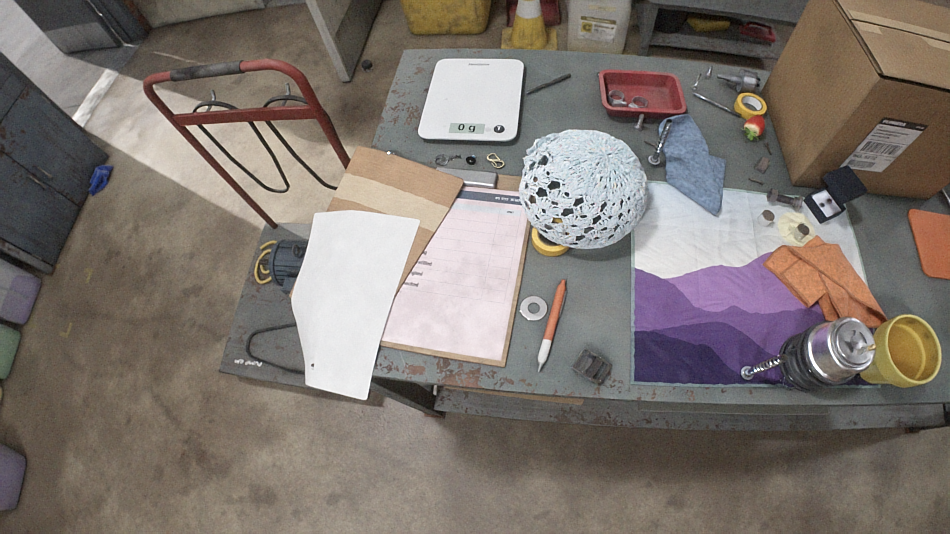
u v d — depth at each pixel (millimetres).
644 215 685
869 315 572
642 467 1273
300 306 705
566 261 665
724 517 1172
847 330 459
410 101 836
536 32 1962
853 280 585
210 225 1820
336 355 629
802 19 599
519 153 757
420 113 819
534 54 865
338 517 1285
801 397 541
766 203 674
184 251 1777
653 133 753
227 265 1723
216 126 2092
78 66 2661
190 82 2298
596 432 1336
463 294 653
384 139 800
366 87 2078
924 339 474
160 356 1576
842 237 634
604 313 626
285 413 1447
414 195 726
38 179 1691
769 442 1251
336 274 684
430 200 719
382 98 2032
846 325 461
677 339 598
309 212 1790
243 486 1344
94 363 1586
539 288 651
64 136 1804
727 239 654
